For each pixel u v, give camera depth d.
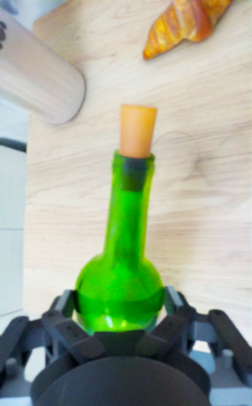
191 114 0.332
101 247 0.388
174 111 0.344
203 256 0.311
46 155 0.464
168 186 0.341
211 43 0.325
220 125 0.312
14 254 1.160
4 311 1.099
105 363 0.086
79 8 0.451
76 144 0.429
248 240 0.287
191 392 0.082
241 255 0.290
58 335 0.139
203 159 0.320
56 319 0.159
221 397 0.112
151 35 0.334
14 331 0.146
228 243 0.298
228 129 0.307
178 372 0.089
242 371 0.114
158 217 0.345
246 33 0.304
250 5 0.303
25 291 0.466
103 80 0.410
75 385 0.080
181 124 0.338
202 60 0.329
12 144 1.282
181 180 0.332
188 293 0.317
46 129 0.469
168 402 0.073
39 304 0.445
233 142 0.303
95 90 0.417
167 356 0.125
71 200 0.425
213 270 0.304
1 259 1.101
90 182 0.408
